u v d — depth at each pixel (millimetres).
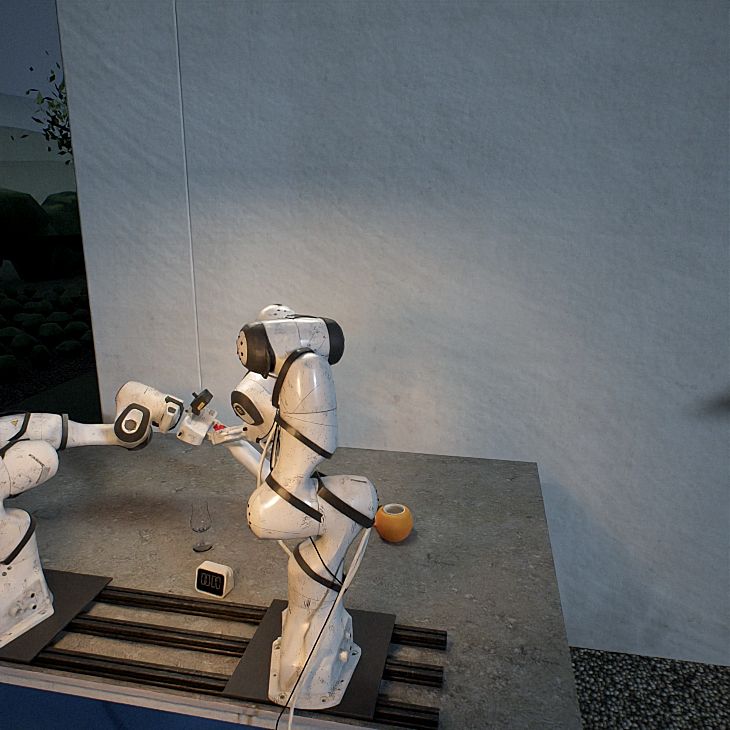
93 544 1743
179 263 2461
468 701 1200
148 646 1345
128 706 1966
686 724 2183
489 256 2230
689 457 2277
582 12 1984
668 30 1952
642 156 2056
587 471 2363
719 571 2365
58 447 1696
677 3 1930
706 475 2282
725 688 2345
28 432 1639
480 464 2281
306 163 2268
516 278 2231
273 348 1172
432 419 2427
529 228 2180
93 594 1464
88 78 2340
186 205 2395
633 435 2295
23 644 1298
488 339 2306
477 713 1172
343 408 2486
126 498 2012
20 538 1341
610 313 2201
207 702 1201
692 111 1996
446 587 1554
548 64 2039
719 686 2355
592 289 2192
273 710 1177
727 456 2251
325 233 2320
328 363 1171
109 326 2591
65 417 1709
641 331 2197
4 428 1622
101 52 2306
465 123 2132
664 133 2027
